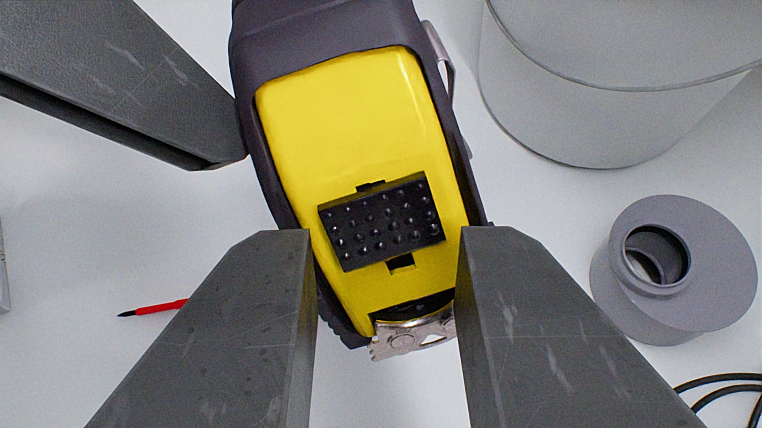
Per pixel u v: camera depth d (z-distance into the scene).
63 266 0.520
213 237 0.535
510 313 0.101
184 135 0.137
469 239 0.116
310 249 0.119
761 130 0.598
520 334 0.097
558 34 0.427
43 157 0.571
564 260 0.529
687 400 0.475
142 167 0.567
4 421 0.460
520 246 0.115
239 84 0.124
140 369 0.092
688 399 0.475
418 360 0.487
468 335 0.112
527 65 0.480
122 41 0.130
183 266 0.521
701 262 0.462
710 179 0.571
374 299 0.146
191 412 0.086
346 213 0.124
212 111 0.141
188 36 0.645
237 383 0.089
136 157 0.572
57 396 0.469
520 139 0.570
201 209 0.548
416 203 0.125
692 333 0.455
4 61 0.118
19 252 0.525
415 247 0.130
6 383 0.473
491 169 0.572
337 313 0.153
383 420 0.465
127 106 0.131
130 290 0.510
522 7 0.440
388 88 0.122
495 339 0.096
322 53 0.121
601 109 0.472
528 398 0.087
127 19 0.131
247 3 0.137
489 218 0.548
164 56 0.135
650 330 0.466
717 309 0.445
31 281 0.513
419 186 0.122
